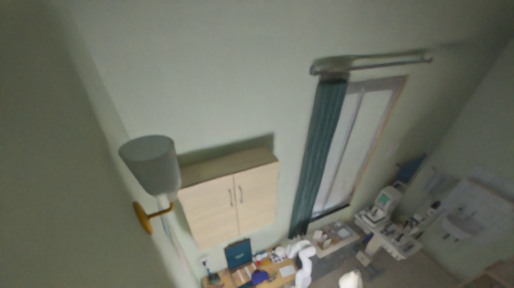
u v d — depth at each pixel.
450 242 2.976
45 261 0.159
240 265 2.136
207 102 1.024
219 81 0.987
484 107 2.203
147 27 0.752
